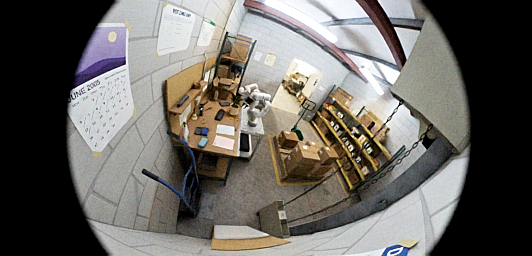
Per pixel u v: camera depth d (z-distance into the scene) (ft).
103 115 0.457
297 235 2.903
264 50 10.227
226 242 1.779
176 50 1.690
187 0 0.965
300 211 5.807
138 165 1.287
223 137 3.987
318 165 7.378
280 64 11.479
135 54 0.694
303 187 7.293
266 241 2.013
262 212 4.655
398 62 2.328
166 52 1.393
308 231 2.471
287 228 3.200
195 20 1.705
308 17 3.692
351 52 6.566
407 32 1.139
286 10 3.479
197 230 3.228
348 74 12.496
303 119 15.995
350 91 12.169
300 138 10.711
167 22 0.931
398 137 6.213
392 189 1.150
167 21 0.916
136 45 0.630
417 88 0.713
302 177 7.859
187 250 0.875
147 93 1.321
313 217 5.692
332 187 8.235
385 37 1.818
